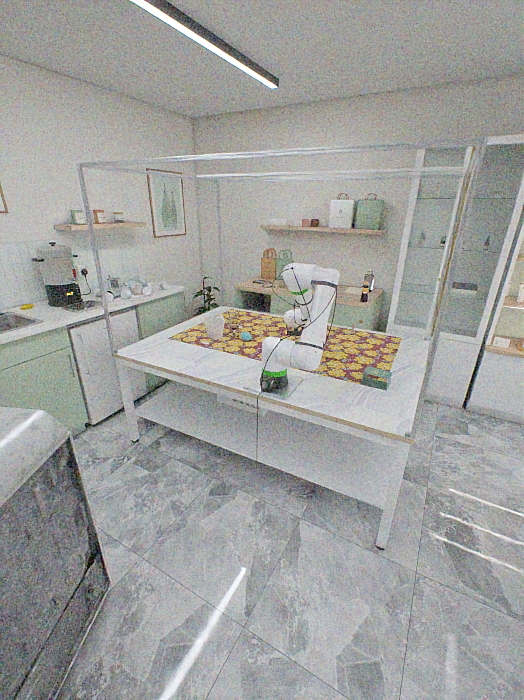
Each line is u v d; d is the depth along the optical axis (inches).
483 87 92.85
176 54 80.03
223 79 95.59
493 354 100.79
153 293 111.56
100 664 49.36
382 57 80.08
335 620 55.00
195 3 59.60
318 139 117.96
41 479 40.45
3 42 75.23
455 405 114.20
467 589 59.74
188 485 80.99
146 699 45.94
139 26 67.61
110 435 98.03
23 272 95.20
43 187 95.45
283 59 81.94
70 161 100.37
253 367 77.56
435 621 55.05
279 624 54.37
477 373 105.62
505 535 69.71
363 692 46.89
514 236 96.68
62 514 44.65
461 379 108.48
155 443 95.02
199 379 72.62
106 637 52.43
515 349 99.44
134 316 104.74
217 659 50.08
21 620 38.37
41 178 94.53
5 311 91.16
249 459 89.54
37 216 95.65
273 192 132.62
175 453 91.32
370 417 59.77
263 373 67.60
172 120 130.05
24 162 90.17
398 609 56.62
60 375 87.29
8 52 80.23
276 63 84.31
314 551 65.93
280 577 61.24
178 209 141.67
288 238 136.21
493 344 102.04
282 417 91.70
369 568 62.98
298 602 57.42
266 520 72.28
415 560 64.52
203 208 151.14
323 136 116.85
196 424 88.28
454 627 54.30
